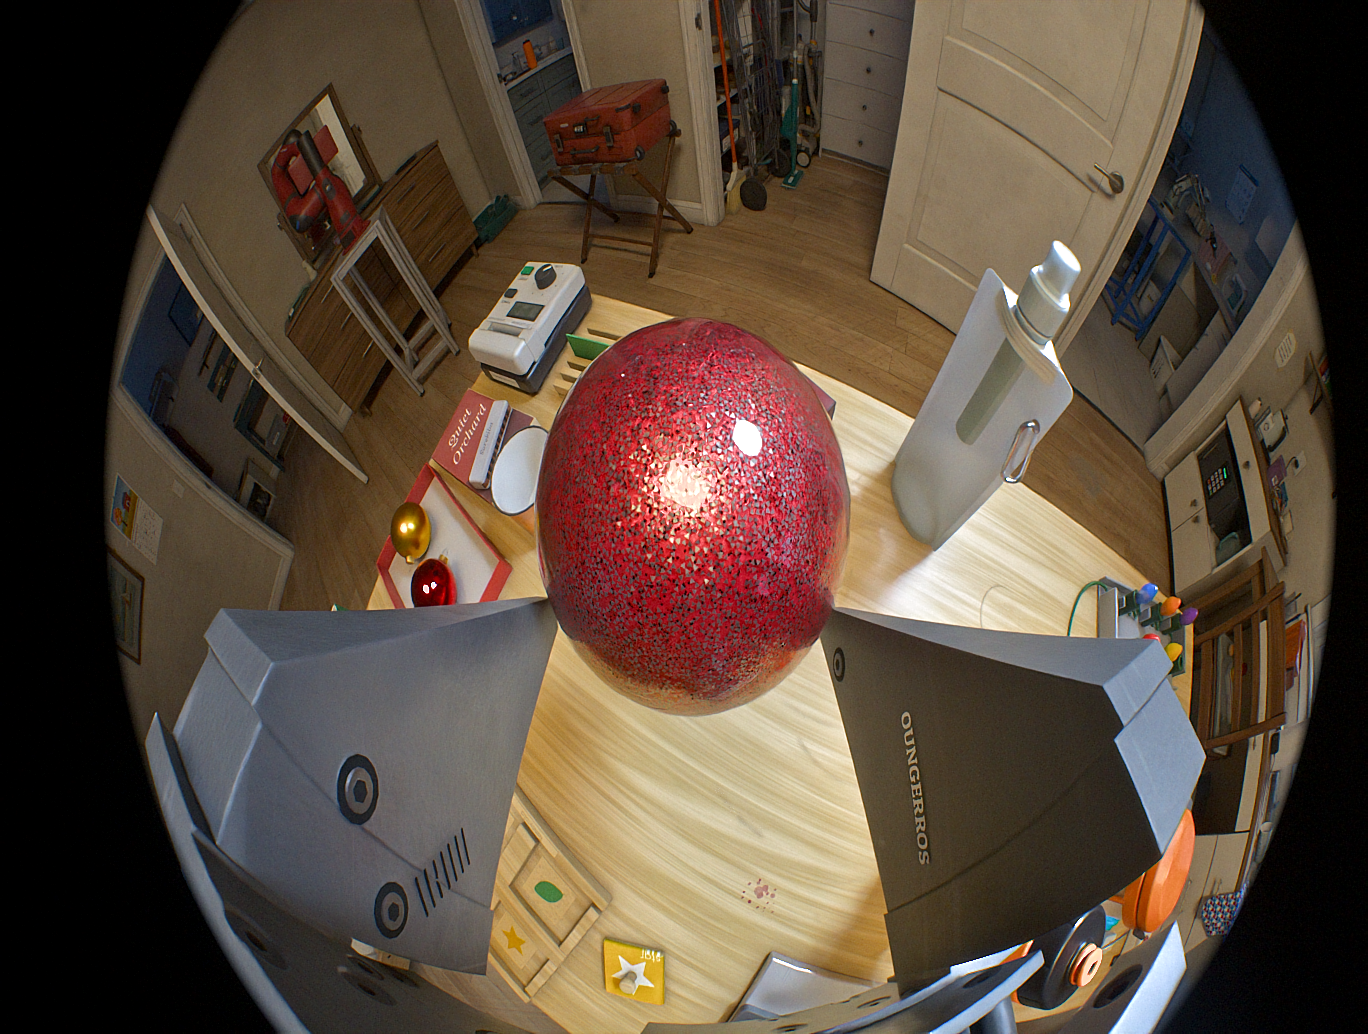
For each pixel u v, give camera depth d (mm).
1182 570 684
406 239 1445
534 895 236
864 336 1412
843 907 226
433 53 1116
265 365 738
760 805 274
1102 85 281
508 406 421
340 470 1517
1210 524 521
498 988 562
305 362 1208
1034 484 1101
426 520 376
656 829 271
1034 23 331
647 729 307
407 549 346
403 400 1618
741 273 1610
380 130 1096
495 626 66
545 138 2057
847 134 1851
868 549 351
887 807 60
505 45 1588
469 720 52
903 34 1148
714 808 277
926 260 1257
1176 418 773
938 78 709
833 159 2080
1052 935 56
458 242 1832
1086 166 507
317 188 612
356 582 1206
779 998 183
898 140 980
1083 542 315
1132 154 327
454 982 527
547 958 206
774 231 1731
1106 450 1105
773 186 1932
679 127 1395
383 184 1280
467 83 1365
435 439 1453
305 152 443
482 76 1311
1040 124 555
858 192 1880
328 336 1138
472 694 54
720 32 1080
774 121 1787
